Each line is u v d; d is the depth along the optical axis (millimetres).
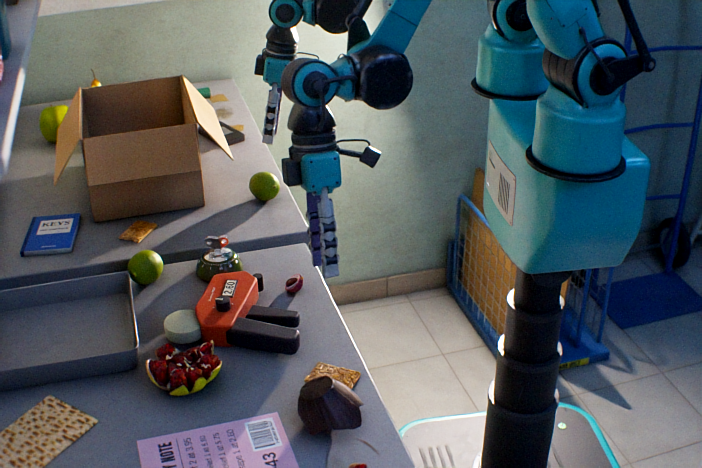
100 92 1932
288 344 1332
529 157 1393
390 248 3018
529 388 1785
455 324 2953
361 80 1146
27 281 1579
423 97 2767
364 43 1186
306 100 1137
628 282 3148
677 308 2993
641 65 1261
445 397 2618
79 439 1182
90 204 1821
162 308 1472
